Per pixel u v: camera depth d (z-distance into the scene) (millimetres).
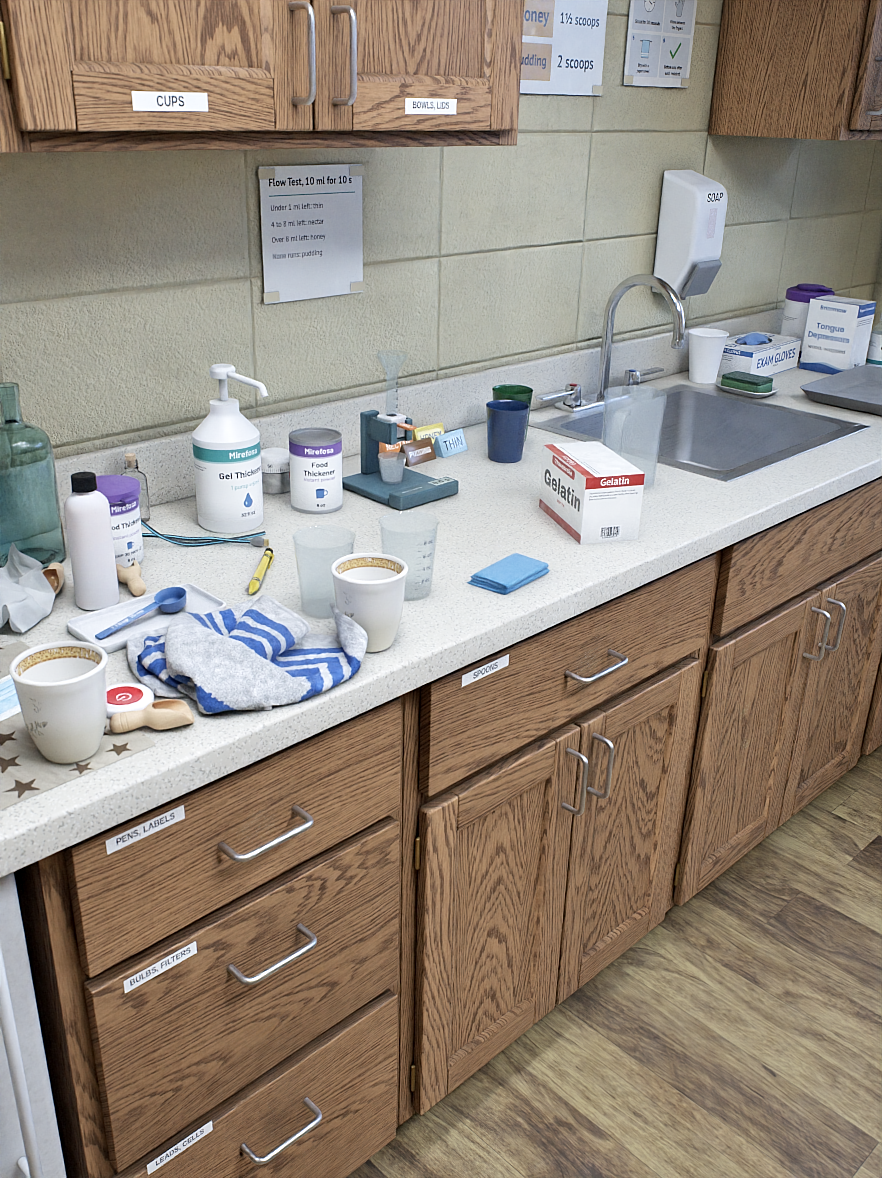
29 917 1067
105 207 1459
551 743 1525
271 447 1757
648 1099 1772
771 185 2589
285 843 1197
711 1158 1675
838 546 2011
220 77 1165
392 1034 1470
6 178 1358
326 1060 1381
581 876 1709
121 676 1162
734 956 2074
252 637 1144
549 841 1605
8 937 1000
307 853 1229
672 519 1640
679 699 1755
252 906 1192
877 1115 1754
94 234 1460
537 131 1984
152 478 1619
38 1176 1060
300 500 1621
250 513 1546
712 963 2056
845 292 3025
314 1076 1374
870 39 2078
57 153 1392
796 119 2199
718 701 1859
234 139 1223
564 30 1945
